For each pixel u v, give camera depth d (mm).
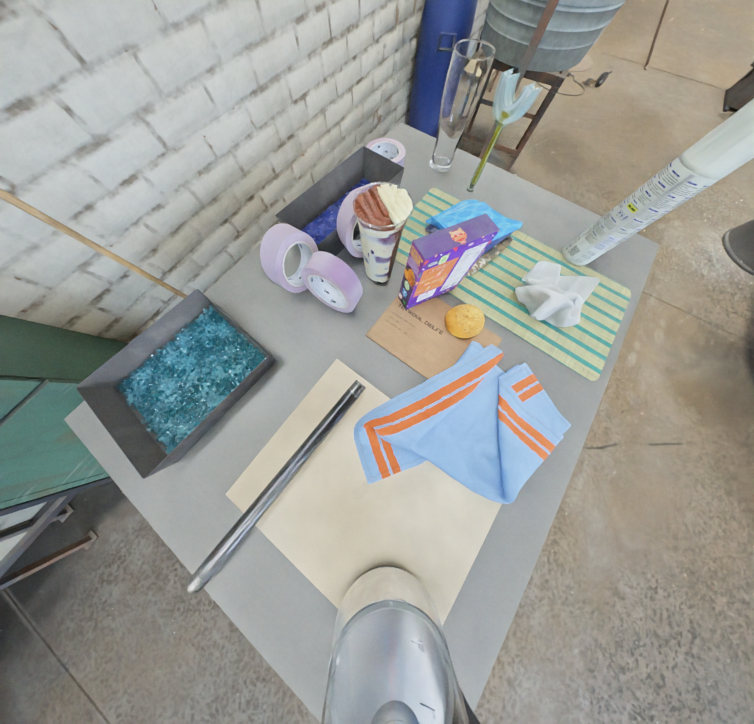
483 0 1583
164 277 781
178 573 775
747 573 784
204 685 684
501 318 338
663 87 1827
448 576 237
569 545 811
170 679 687
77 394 472
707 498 861
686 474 889
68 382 448
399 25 1061
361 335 329
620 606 754
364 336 328
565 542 814
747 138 193
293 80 786
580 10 746
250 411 293
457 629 224
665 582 776
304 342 325
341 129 1111
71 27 403
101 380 280
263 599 231
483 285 357
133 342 283
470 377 288
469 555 243
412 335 325
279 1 635
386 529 251
